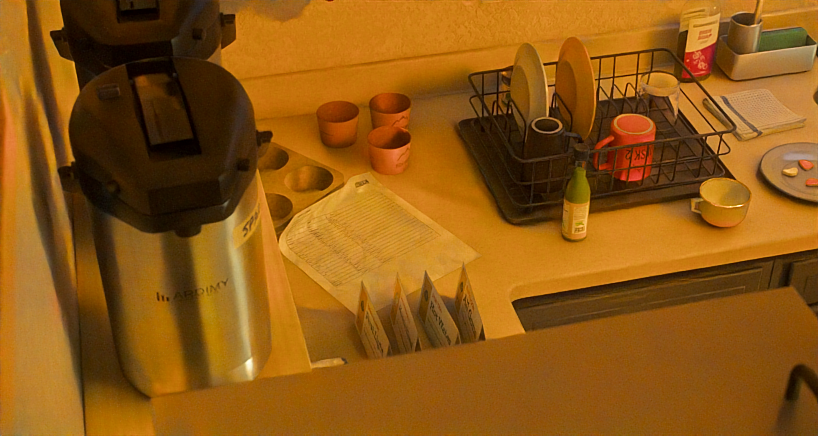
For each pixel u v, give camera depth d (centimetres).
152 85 121.1
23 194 108.8
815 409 81.9
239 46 242.9
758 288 227.2
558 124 221.9
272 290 150.4
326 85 251.0
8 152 79.5
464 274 199.0
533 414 81.6
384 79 253.5
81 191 130.4
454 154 240.8
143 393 134.6
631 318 89.3
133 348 130.6
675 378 84.3
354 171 236.2
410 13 248.1
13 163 81.4
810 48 261.9
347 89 252.7
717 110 251.1
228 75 122.6
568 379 84.2
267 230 160.1
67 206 156.8
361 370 85.0
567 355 86.2
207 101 120.1
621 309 221.0
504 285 208.8
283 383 84.0
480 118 236.3
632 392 83.2
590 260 214.2
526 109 230.7
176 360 129.6
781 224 222.3
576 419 81.2
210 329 128.2
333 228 221.6
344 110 245.8
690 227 221.7
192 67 124.1
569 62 231.4
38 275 110.8
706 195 224.5
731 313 89.7
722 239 218.8
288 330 144.5
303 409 82.0
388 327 200.4
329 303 205.2
